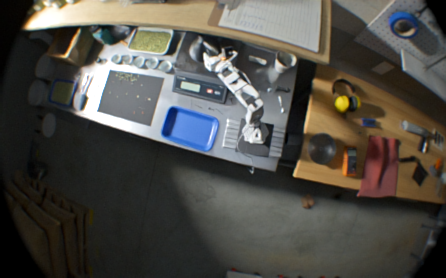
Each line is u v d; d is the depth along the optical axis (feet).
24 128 5.395
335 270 5.584
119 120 3.157
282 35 1.680
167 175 5.979
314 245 5.717
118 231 5.784
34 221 3.875
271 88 3.119
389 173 3.033
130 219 5.834
